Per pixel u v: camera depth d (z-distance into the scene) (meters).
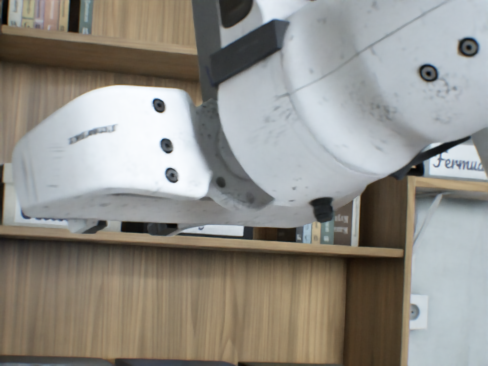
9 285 2.466
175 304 2.575
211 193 0.574
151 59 2.375
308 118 0.503
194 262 2.594
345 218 2.586
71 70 2.533
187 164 0.553
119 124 0.535
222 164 0.581
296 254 2.671
